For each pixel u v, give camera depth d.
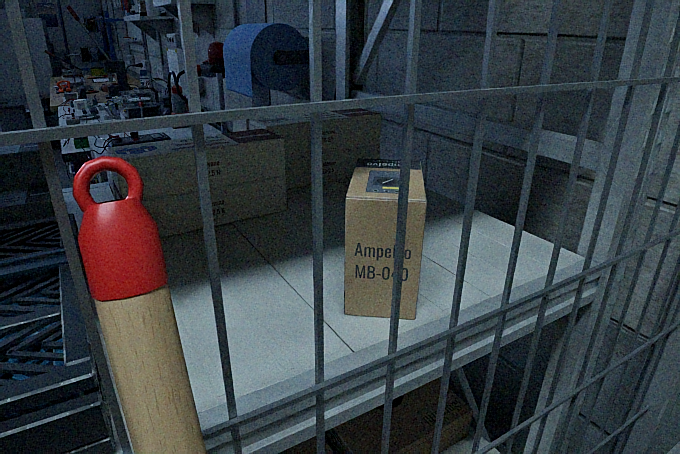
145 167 0.516
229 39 1.330
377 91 1.083
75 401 0.254
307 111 0.181
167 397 0.150
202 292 0.444
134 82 4.335
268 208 0.622
